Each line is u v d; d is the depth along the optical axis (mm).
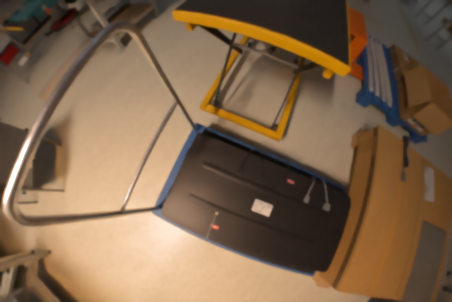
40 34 1631
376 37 1510
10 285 587
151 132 1112
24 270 765
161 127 571
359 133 1020
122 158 1064
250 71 1245
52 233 891
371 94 1058
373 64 1154
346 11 392
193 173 751
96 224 940
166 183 843
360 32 889
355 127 1139
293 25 345
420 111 793
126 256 894
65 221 265
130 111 1156
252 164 763
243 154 774
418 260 544
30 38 1632
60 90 189
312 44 327
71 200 973
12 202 146
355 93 1225
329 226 687
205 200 721
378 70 1165
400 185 668
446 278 736
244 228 692
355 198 780
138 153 1074
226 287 861
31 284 602
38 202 949
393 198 652
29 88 1287
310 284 853
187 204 716
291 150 1086
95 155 1068
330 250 655
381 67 1103
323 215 701
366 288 534
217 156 771
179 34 1371
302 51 345
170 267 890
